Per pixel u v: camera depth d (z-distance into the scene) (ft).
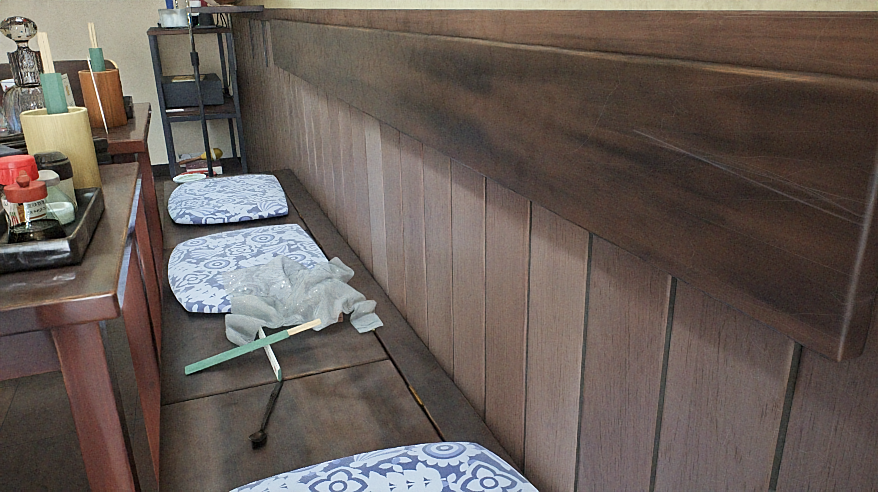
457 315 3.011
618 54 1.575
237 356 3.451
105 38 12.056
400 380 3.199
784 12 1.164
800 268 1.152
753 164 1.216
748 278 1.266
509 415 2.614
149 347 3.925
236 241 4.796
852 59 1.058
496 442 2.734
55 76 2.998
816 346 1.143
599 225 1.713
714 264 1.345
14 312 1.972
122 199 3.037
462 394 3.080
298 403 3.032
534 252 2.224
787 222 1.163
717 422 1.506
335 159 5.050
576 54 1.703
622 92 1.546
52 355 2.163
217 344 3.578
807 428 1.272
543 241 2.154
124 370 6.114
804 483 1.297
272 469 2.605
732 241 1.291
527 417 2.461
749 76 1.196
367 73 3.596
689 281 1.422
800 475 1.304
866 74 1.040
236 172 12.047
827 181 1.079
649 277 1.664
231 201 5.782
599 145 1.662
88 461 2.277
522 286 2.343
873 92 0.986
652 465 1.772
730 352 1.436
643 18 1.510
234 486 2.517
